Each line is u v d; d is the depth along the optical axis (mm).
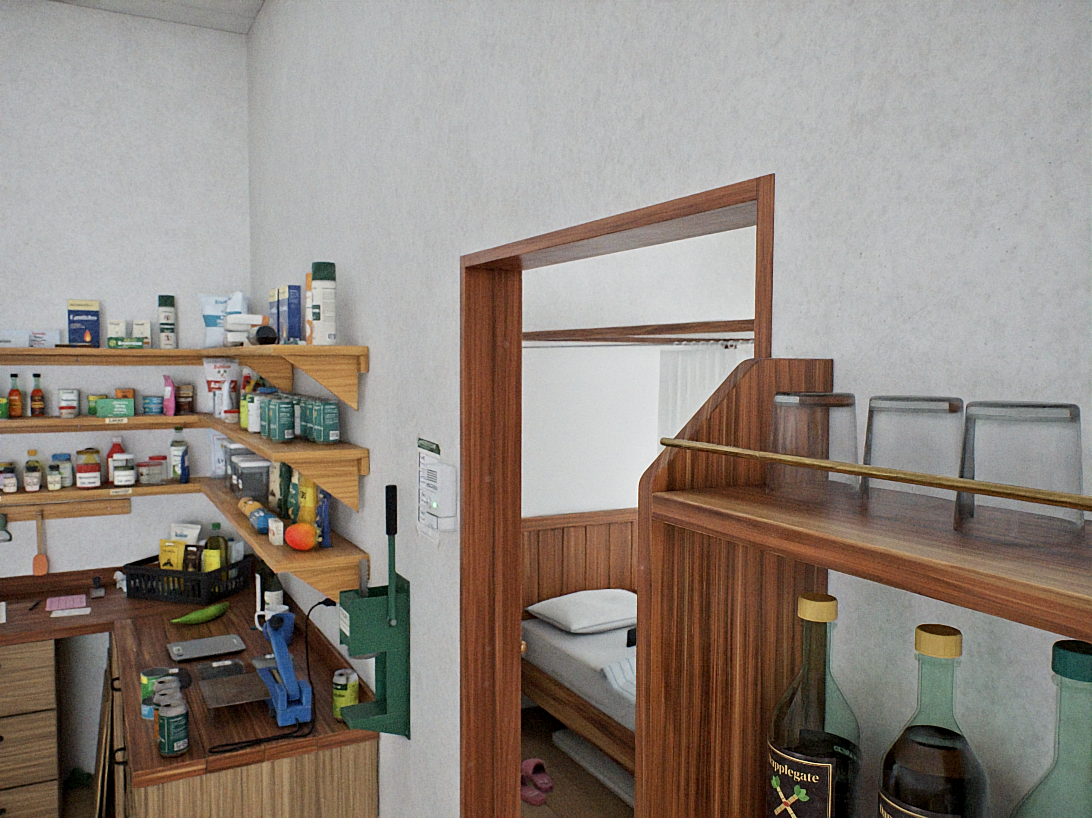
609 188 1231
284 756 2141
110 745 3670
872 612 835
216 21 3629
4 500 3231
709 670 813
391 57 2063
